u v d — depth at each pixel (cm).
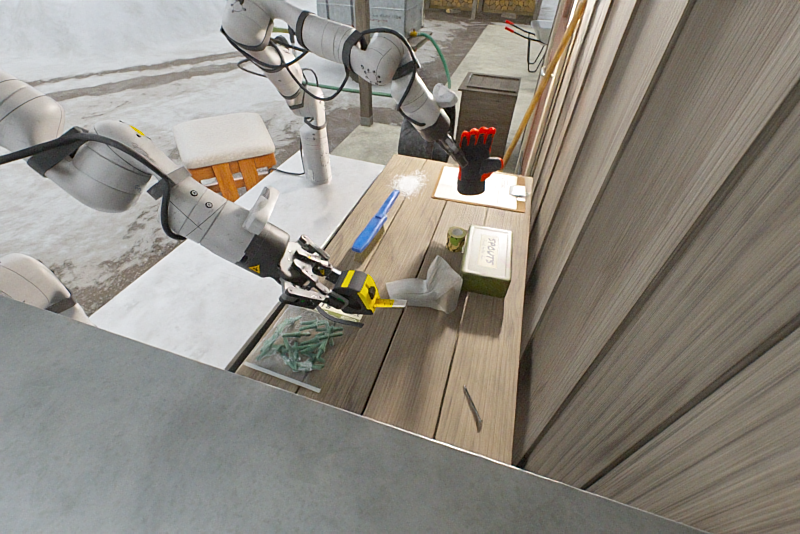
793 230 19.0
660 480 25.1
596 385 39.6
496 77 290.8
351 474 19.4
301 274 51.4
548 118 144.0
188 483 18.9
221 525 17.6
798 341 17.3
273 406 22.0
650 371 29.5
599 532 17.8
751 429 18.8
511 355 74.0
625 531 17.8
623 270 39.5
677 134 34.3
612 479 31.6
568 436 44.4
